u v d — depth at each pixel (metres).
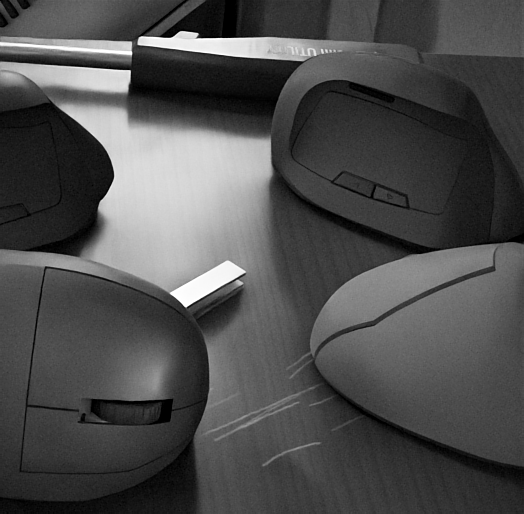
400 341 0.511
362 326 0.521
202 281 0.566
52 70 0.691
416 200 0.608
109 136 0.653
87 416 0.476
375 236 0.619
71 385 0.462
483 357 0.503
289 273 0.592
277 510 0.490
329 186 0.619
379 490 0.504
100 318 0.465
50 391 0.462
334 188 0.619
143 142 0.653
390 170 0.610
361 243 0.614
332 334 0.530
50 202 0.576
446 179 0.603
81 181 0.588
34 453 0.466
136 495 0.488
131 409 0.464
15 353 0.461
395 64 0.602
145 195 0.622
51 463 0.467
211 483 0.496
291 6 1.568
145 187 0.626
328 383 0.541
